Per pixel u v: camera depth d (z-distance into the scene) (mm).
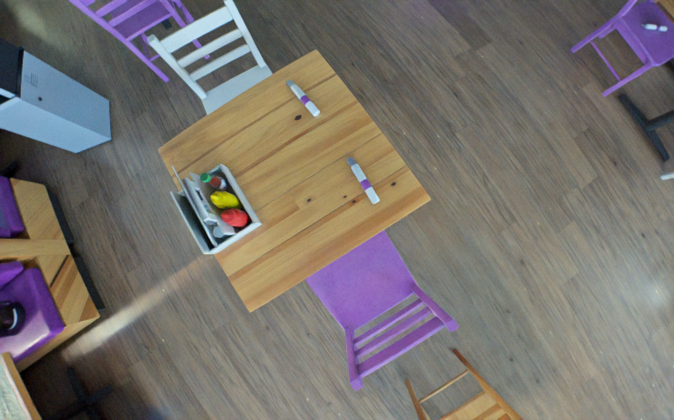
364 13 1961
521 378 1626
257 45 1957
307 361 1690
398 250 1753
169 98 1934
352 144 1071
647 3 1431
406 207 1037
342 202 1047
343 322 1275
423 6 1956
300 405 1657
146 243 1812
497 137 1816
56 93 1456
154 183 1860
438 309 964
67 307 1477
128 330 1744
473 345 1667
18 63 1208
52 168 1911
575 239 1718
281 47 1947
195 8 2028
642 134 1786
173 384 1692
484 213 1761
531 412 1594
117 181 1873
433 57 1899
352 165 1045
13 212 1454
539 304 1679
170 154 1094
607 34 1892
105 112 1876
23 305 1332
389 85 1882
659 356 1592
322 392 1663
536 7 1934
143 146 1897
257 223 1000
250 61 1942
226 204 935
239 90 1427
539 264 1710
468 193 1780
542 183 1770
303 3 1991
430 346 1677
